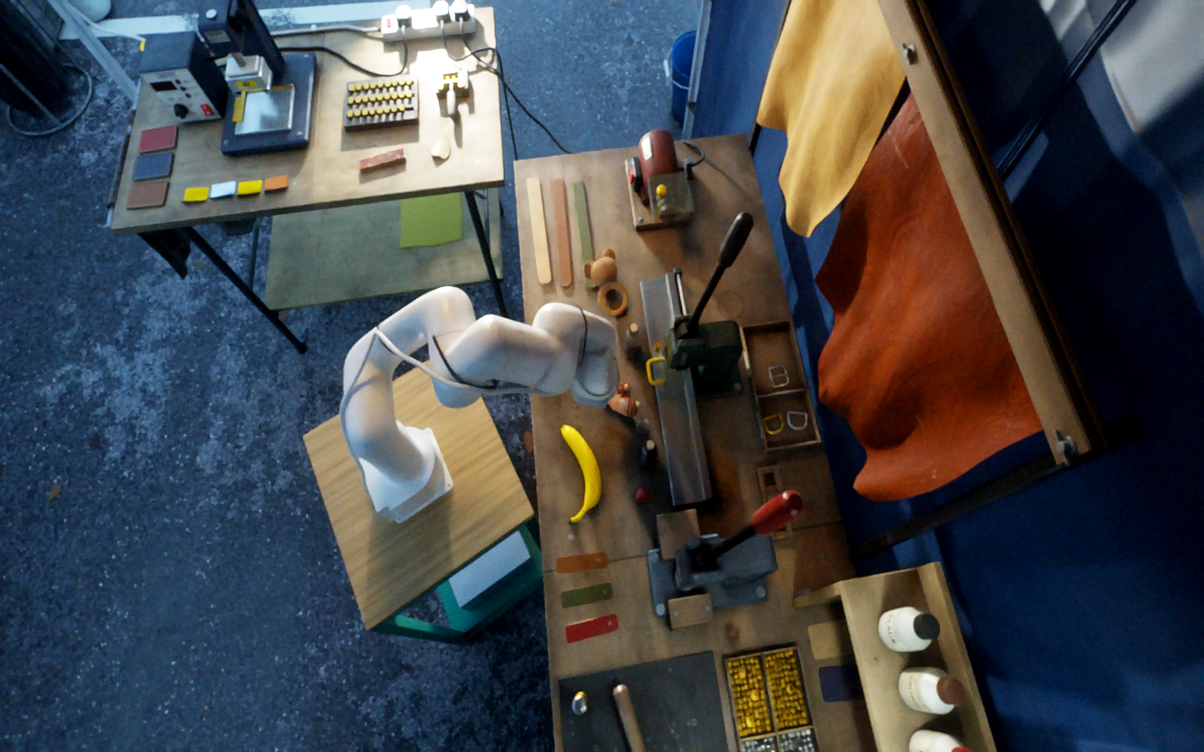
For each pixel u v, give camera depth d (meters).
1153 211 0.566
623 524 1.146
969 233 0.665
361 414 0.927
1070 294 0.678
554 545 1.131
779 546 1.134
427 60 1.694
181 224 1.508
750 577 1.021
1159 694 0.613
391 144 1.585
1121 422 0.533
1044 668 0.783
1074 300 0.672
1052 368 0.568
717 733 1.018
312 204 1.519
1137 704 0.643
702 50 2.070
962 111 0.678
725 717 1.030
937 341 0.755
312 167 1.556
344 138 1.591
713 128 2.062
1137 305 0.589
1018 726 0.839
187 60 1.471
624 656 1.063
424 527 1.148
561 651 1.065
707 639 1.074
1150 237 0.571
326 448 1.202
